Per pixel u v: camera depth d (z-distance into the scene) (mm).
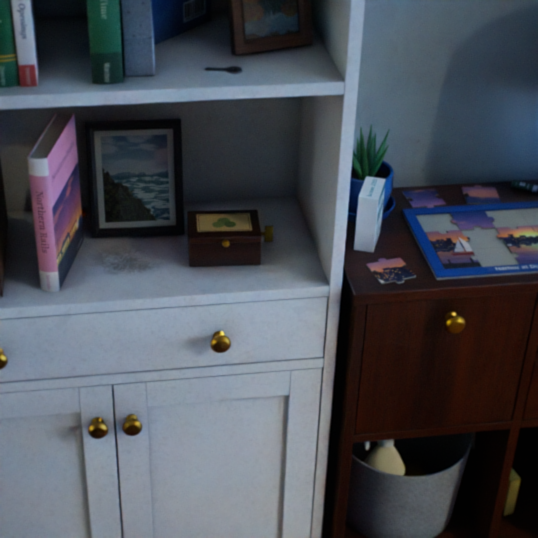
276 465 1996
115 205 1867
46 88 1532
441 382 1903
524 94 2009
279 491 2035
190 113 1896
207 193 1991
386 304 1788
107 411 1852
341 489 2011
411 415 1936
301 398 1903
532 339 1878
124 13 1538
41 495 1948
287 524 2076
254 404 1905
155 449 1928
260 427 1937
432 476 2071
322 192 1783
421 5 1880
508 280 1802
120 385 1825
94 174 1838
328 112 1698
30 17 1481
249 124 1926
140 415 1869
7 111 1842
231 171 1973
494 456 2087
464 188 2053
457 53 1942
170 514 2024
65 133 1700
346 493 2019
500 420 1977
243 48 1637
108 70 1536
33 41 1501
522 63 1973
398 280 1789
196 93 1550
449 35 1920
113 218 1875
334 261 1748
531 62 1974
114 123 1810
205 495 2011
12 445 1873
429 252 1853
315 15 1746
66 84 1545
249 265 1821
